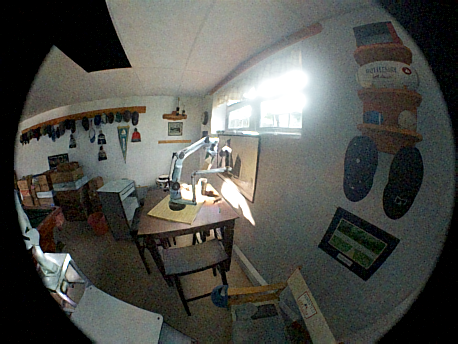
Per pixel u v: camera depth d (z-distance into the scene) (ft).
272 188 3.073
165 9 1.016
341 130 1.532
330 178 1.788
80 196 4.269
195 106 7.967
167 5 0.930
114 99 5.176
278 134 3.741
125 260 3.570
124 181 4.896
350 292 1.122
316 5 0.770
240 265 4.415
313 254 2.001
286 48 2.045
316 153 1.995
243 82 3.889
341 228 1.543
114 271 2.857
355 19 0.583
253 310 1.849
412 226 0.567
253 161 3.616
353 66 1.058
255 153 3.506
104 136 5.446
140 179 7.421
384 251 0.845
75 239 3.078
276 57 2.513
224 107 6.683
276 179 2.938
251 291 2.000
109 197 3.792
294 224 2.489
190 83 5.298
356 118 1.279
